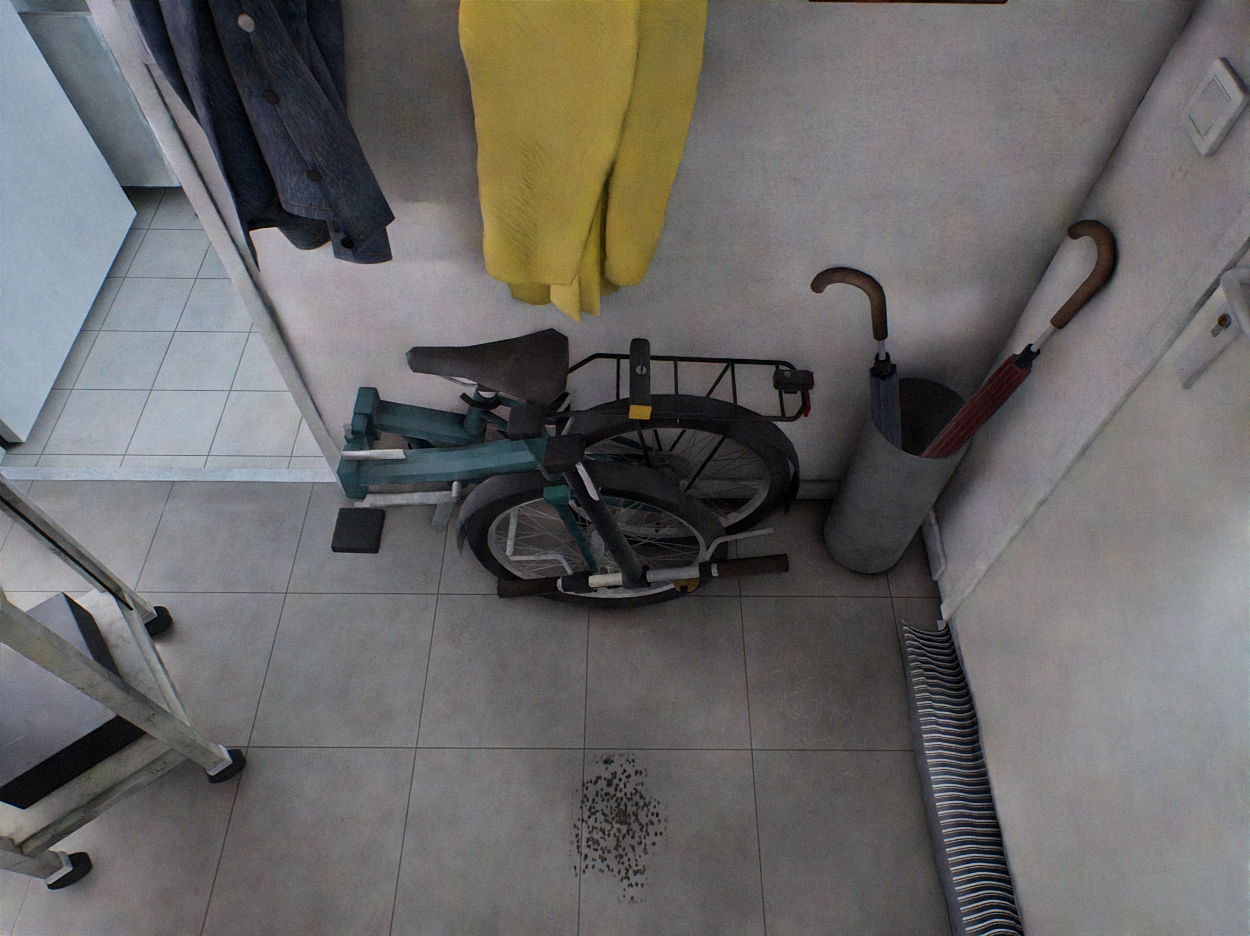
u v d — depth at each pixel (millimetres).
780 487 1672
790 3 1028
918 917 1499
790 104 1141
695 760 1646
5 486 1308
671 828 1577
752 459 1858
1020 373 1359
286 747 1652
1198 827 1014
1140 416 1135
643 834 1570
